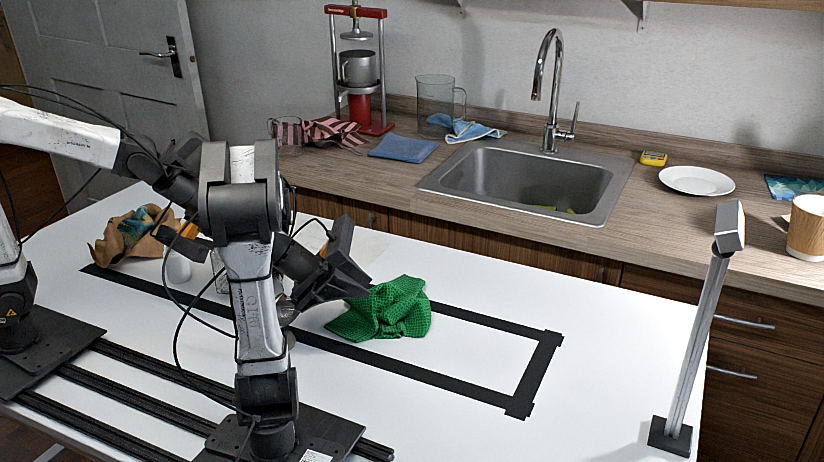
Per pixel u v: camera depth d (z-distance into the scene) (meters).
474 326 1.201
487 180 1.863
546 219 1.433
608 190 1.562
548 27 1.785
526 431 0.971
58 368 1.072
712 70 1.643
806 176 1.626
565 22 1.757
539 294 1.294
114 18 2.364
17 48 2.798
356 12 1.795
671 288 1.356
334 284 1.031
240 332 0.799
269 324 0.799
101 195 2.946
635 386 1.057
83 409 1.016
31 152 4.142
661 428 0.961
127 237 1.421
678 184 1.586
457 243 1.566
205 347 1.150
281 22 2.196
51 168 3.909
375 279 1.345
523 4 1.788
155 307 1.259
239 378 0.821
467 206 1.492
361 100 1.910
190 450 0.941
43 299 1.285
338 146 1.837
